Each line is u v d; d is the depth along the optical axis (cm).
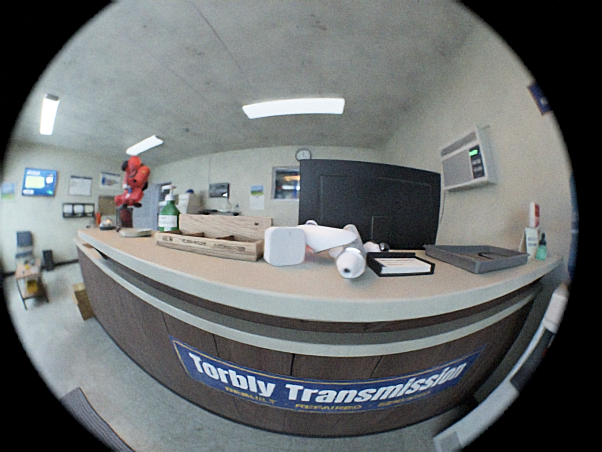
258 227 33.7
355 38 56.2
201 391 38.1
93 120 88.4
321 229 25.8
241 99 151.4
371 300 13.5
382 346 21.6
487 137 40.3
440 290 12.7
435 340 19.0
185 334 34.5
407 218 44.4
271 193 314.8
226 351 31.8
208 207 339.5
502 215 39.5
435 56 39.7
